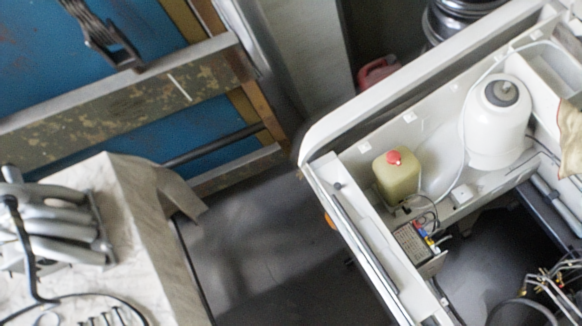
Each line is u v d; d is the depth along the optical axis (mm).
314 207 1777
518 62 993
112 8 940
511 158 1147
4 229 795
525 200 1449
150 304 855
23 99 1026
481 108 988
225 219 1758
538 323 1628
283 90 1965
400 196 1111
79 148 1147
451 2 1168
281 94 1958
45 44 939
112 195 931
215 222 1753
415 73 950
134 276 874
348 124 947
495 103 980
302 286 1669
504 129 1003
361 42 1709
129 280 871
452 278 1683
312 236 1736
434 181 1184
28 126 1016
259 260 1702
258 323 1621
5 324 841
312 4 1261
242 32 2073
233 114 1418
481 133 1036
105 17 950
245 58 1148
